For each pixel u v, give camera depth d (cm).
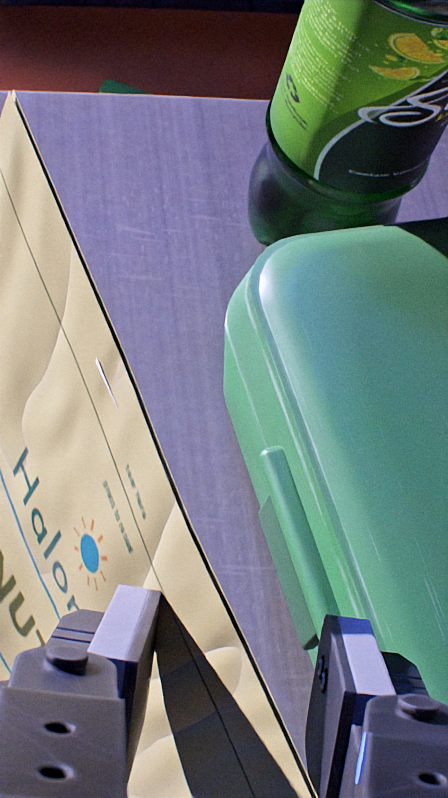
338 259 35.6
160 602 16.5
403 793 9.0
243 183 46.2
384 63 32.9
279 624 37.0
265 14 94.8
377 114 34.8
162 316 42.1
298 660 36.5
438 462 32.6
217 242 44.4
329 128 36.0
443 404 33.6
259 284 35.2
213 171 46.2
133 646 13.7
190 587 15.6
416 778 9.3
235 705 15.1
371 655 14.6
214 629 15.3
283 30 94.1
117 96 47.3
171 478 15.8
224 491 39.0
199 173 46.0
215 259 43.9
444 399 33.7
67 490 18.9
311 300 34.6
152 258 43.4
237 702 15.1
